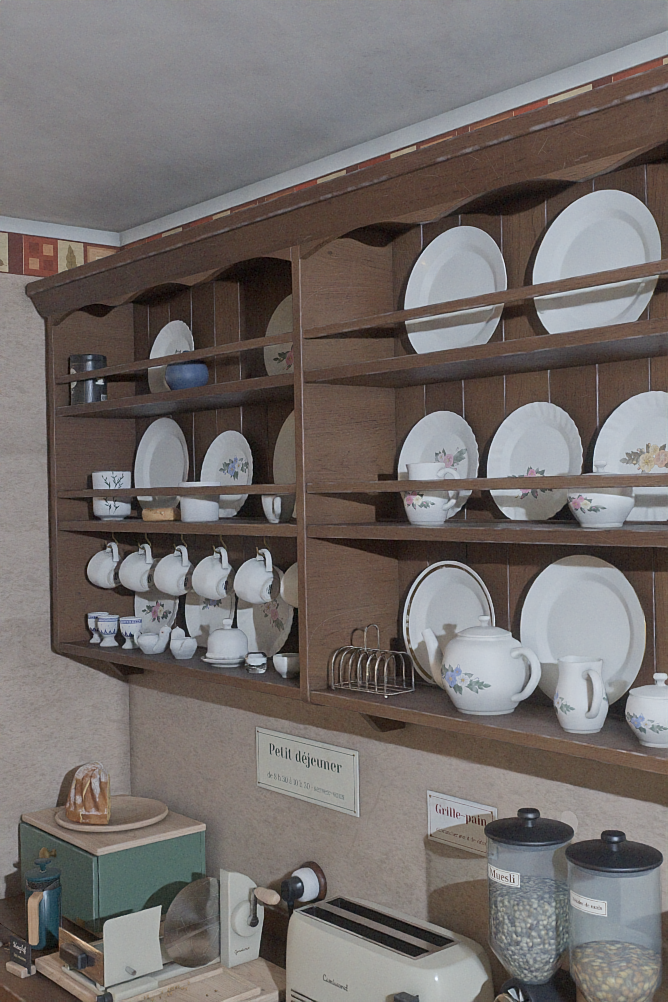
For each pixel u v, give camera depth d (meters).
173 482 2.746
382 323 1.875
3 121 2.077
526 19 1.670
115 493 2.552
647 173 1.739
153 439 2.815
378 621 2.140
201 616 2.658
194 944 2.238
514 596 1.953
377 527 1.891
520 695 1.765
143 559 2.636
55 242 2.866
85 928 2.522
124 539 2.884
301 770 2.423
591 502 1.615
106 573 2.734
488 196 1.921
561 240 1.845
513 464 1.933
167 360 2.378
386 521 2.123
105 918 2.481
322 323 2.064
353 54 1.791
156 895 2.561
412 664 1.977
